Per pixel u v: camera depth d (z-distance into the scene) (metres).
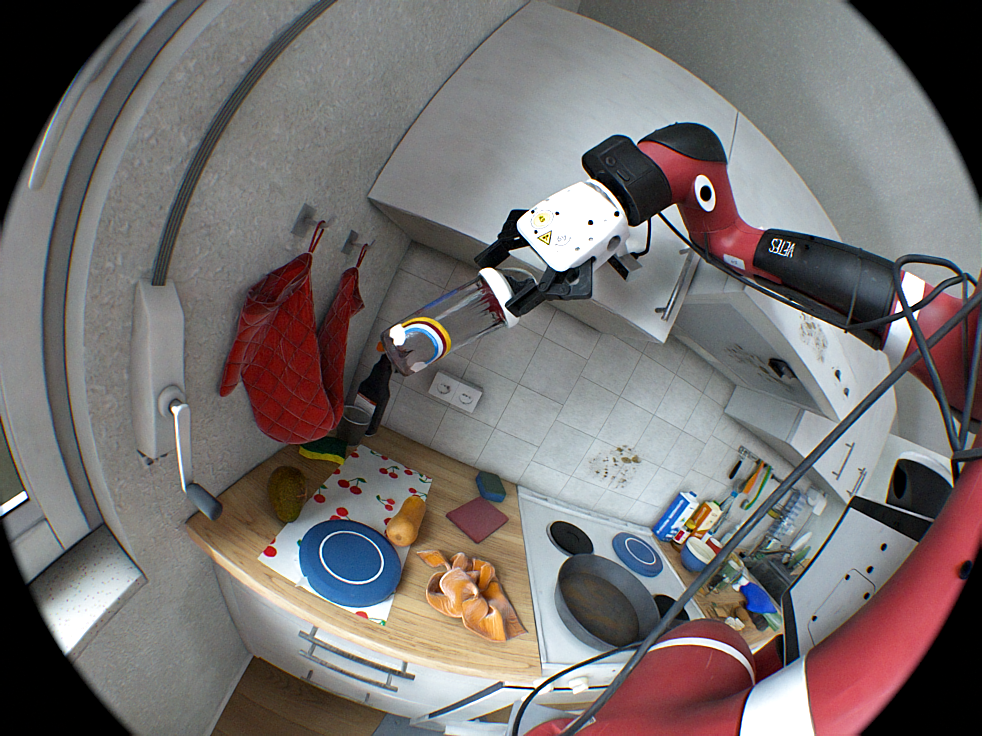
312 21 0.086
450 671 0.268
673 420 0.848
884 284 0.082
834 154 0.370
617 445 0.859
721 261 0.291
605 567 0.577
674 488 0.905
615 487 0.892
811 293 0.171
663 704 0.073
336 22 0.111
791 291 0.200
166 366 0.141
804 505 1.007
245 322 0.257
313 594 0.274
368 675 0.350
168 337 0.139
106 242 0.060
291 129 0.188
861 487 0.642
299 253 0.336
